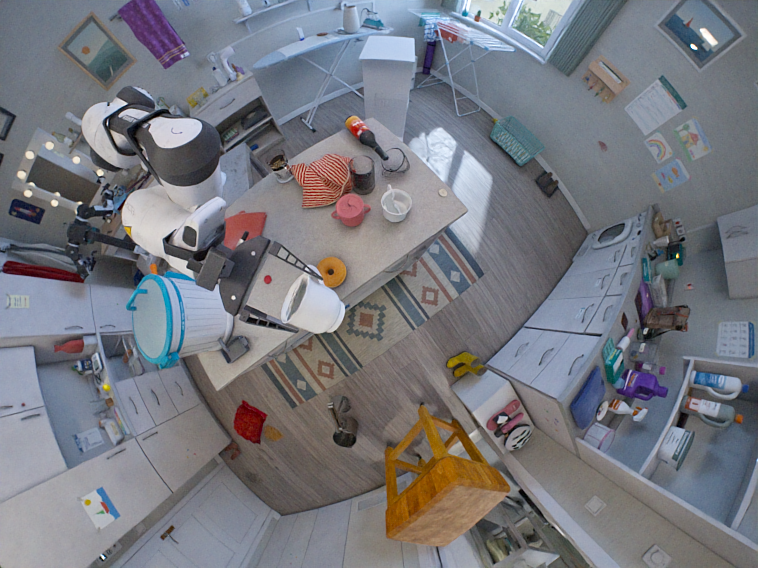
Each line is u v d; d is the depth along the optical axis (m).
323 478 1.311
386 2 0.774
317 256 0.623
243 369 0.575
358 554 0.604
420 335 1.491
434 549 0.525
